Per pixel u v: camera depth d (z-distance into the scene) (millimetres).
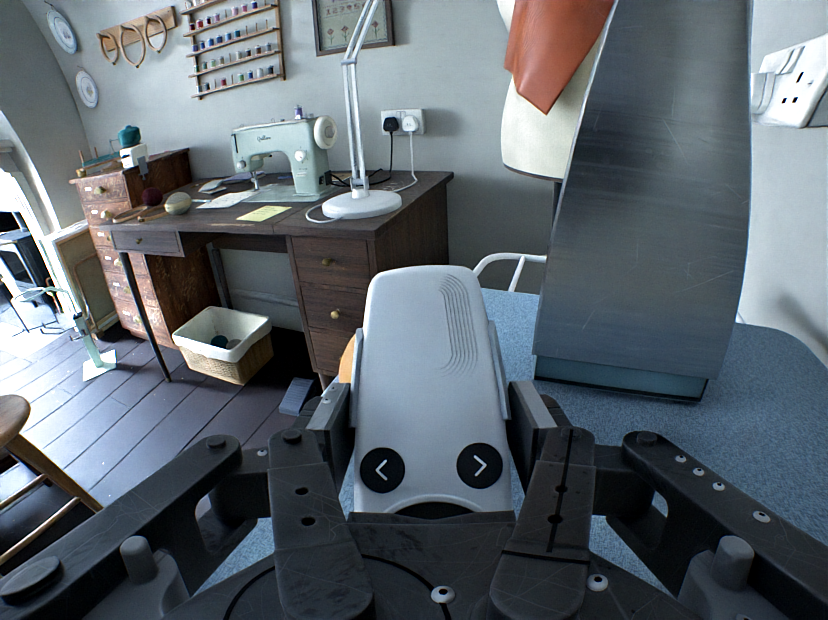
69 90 1869
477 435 123
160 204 1427
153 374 1763
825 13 400
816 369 249
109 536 58
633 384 246
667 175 174
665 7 138
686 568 66
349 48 900
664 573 72
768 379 247
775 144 449
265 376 1737
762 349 277
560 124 804
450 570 59
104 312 2129
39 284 2116
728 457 196
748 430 210
